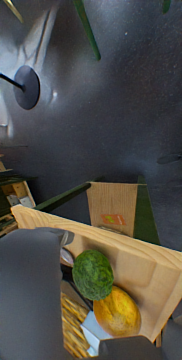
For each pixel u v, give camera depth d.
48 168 1.276
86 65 0.659
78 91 0.745
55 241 0.056
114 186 0.601
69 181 1.194
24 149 1.347
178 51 0.474
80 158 0.985
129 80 0.593
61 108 0.863
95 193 0.694
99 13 0.539
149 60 0.526
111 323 0.144
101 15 0.539
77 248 0.202
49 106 0.908
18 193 1.306
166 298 0.138
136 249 0.135
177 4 0.427
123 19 0.510
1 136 1.477
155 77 0.541
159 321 0.171
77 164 1.033
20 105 1.046
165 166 0.685
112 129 0.744
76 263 0.144
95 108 0.739
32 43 0.757
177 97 0.533
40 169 1.364
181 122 0.565
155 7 0.454
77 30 0.609
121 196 0.607
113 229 0.759
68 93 0.785
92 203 0.749
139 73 0.562
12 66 0.916
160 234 0.919
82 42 0.621
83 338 0.269
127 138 0.723
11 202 1.585
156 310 0.162
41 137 1.112
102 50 0.594
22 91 0.937
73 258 0.233
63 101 0.829
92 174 0.997
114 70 0.605
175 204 0.755
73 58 0.676
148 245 0.140
